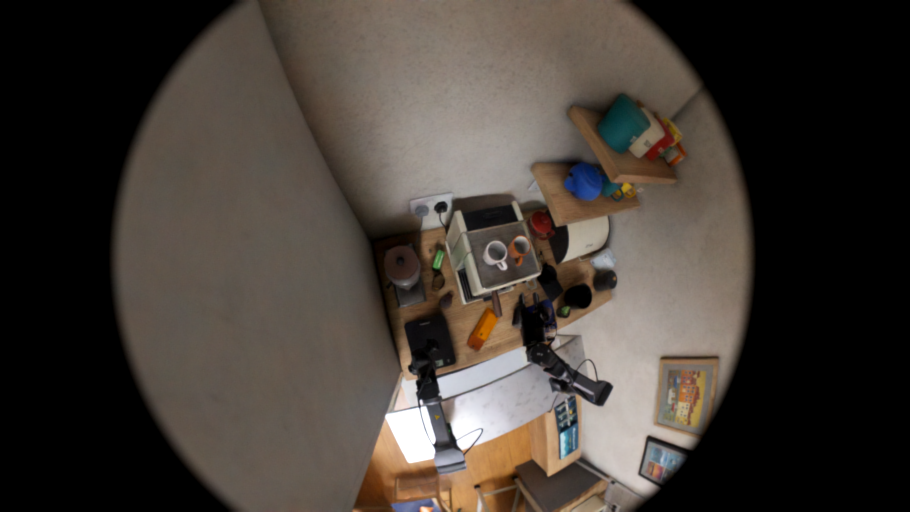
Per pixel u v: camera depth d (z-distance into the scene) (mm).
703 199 284
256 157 155
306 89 237
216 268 95
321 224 362
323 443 144
